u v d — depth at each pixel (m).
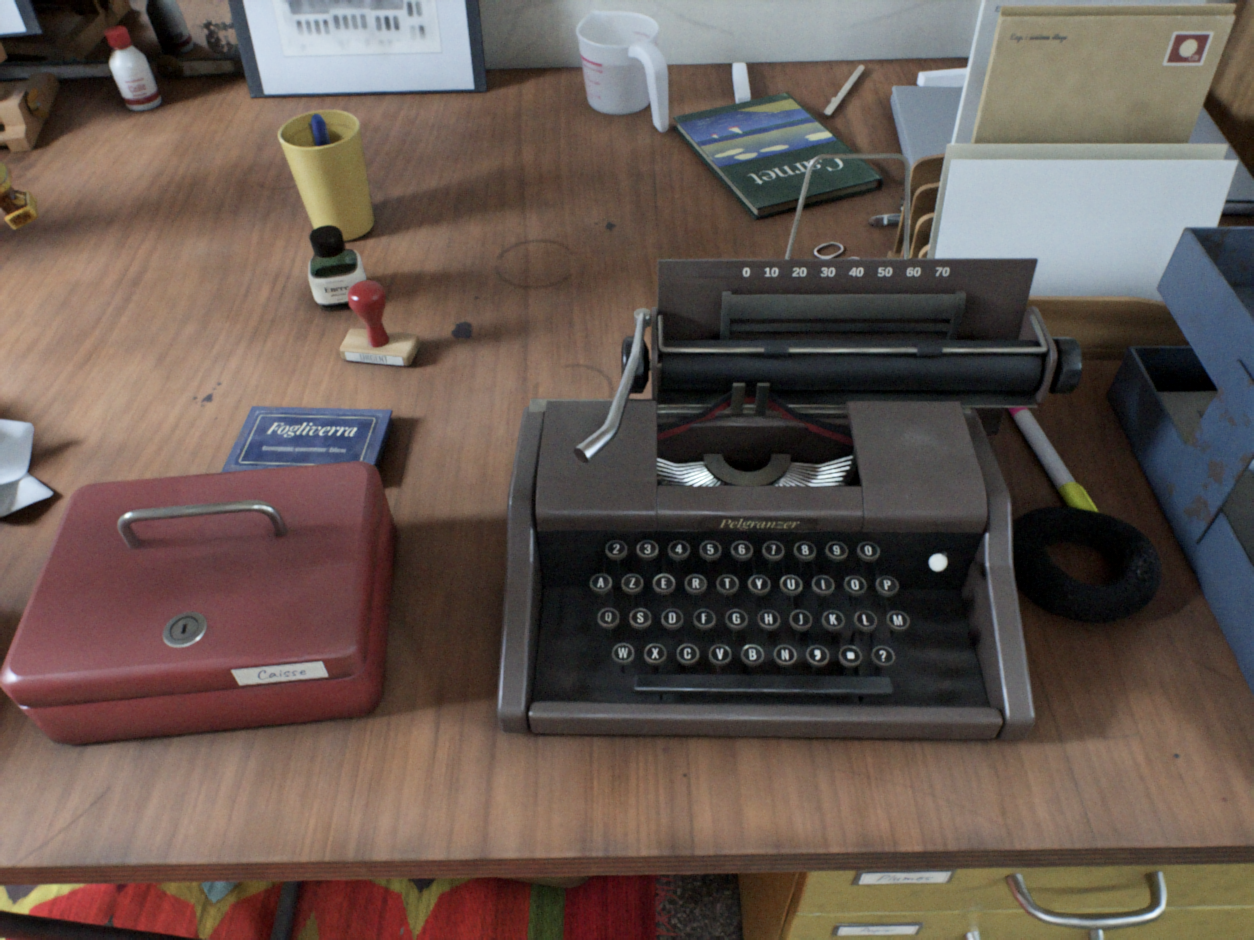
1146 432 0.708
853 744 0.571
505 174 1.025
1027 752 0.565
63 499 0.719
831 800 0.548
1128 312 0.764
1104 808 0.541
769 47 1.196
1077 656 0.609
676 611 0.575
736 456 0.676
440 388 0.795
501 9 1.159
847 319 0.677
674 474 0.691
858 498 0.579
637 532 0.595
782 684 0.557
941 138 1.012
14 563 0.678
